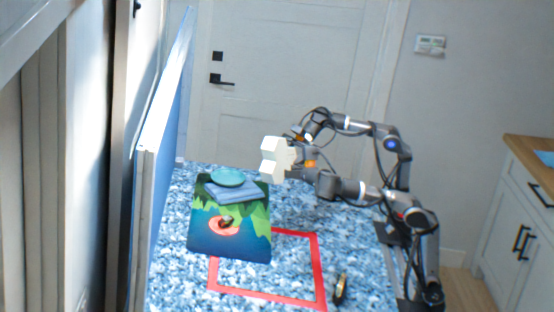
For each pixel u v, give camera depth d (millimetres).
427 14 2963
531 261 2766
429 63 3048
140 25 1740
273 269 2077
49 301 1245
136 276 1523
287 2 3177
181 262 2089
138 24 1695
